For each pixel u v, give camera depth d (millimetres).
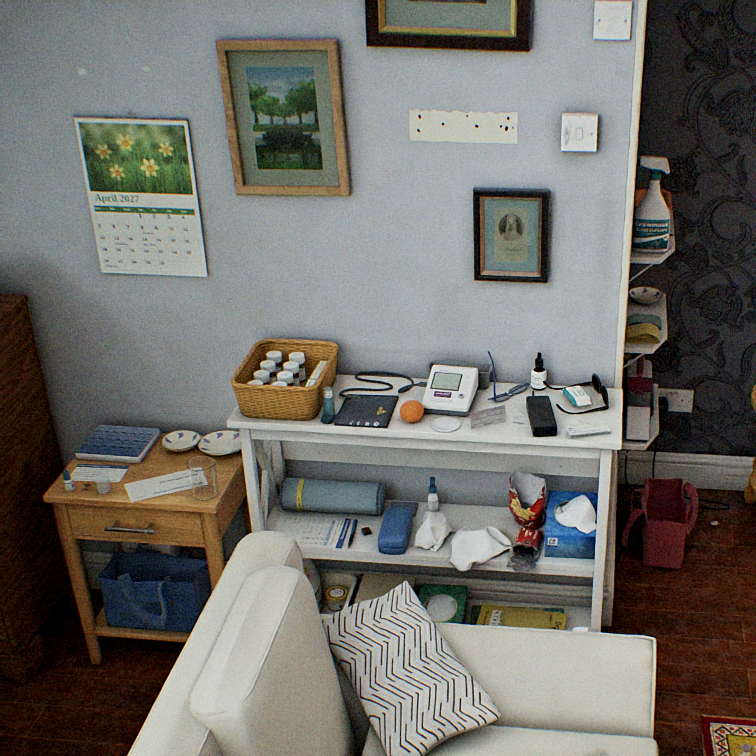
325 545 3222
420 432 2953
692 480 4250
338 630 2561
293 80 2843
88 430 3461
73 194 3080
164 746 1935
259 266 3123
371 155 2930
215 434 3364
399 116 2871
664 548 3795
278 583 2284
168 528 3140
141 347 3294
